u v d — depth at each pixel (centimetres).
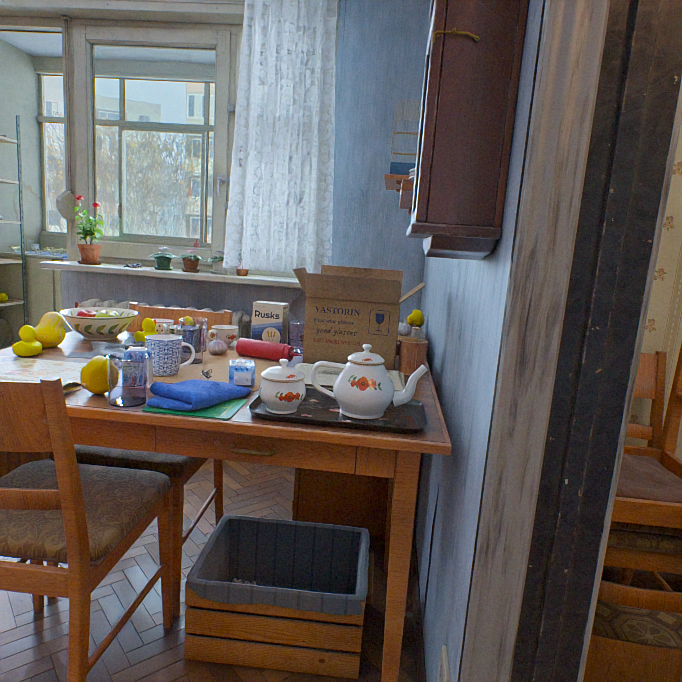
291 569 165.9
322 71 254.1
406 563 108.1
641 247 71.1
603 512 78.0
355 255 285.7
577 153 69.2
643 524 123.9
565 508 77.2
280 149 261.1
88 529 110.7
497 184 82.3
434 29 79.4
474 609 82.0
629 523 124.2
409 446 97.9
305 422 102.1
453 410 121.0
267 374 105.8
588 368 73.4
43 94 472.7
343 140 275.9
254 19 247.1
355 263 286.4
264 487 236.5
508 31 78.4
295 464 107.3
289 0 243.3
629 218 70.6
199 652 136.6
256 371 140.1
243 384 122.2
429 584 138.1
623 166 68.5
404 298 148.0
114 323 163.3
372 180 278.0
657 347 167.8
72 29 292.4
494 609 81.5
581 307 73.2
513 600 81.1
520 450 76.7
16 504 96.8
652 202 70.0
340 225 283.7
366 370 106.0
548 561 79.8
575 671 82.9
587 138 68.8
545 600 80.1
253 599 132.5
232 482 239.2
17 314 439.2
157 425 102.2
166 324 172.8
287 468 258.1
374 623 155.9
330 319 148.8
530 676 83.6
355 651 133.4
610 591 121.8
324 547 163.8
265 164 257.4
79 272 302.5
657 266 163.6
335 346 149.9
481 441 85.1
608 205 69.5
